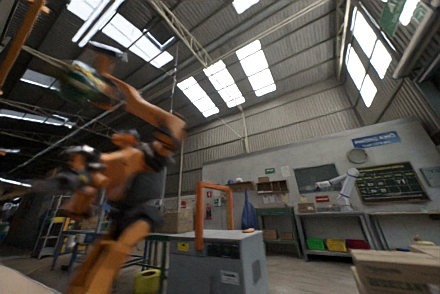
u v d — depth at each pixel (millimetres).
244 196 4737
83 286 661
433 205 2871
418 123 3326
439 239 2719
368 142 3644
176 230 2077
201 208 1736
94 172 745
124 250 728
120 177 792
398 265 869
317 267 2715
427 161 3085
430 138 3234
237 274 1370
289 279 2293
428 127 3277
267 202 4347
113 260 690
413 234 2880
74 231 3187
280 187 4300
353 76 6184
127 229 798
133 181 812
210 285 1453
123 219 800
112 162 828
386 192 3224
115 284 2155
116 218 809
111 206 842
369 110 5656
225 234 1784
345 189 3038
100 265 650
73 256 2791
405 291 830
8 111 9362
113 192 791
